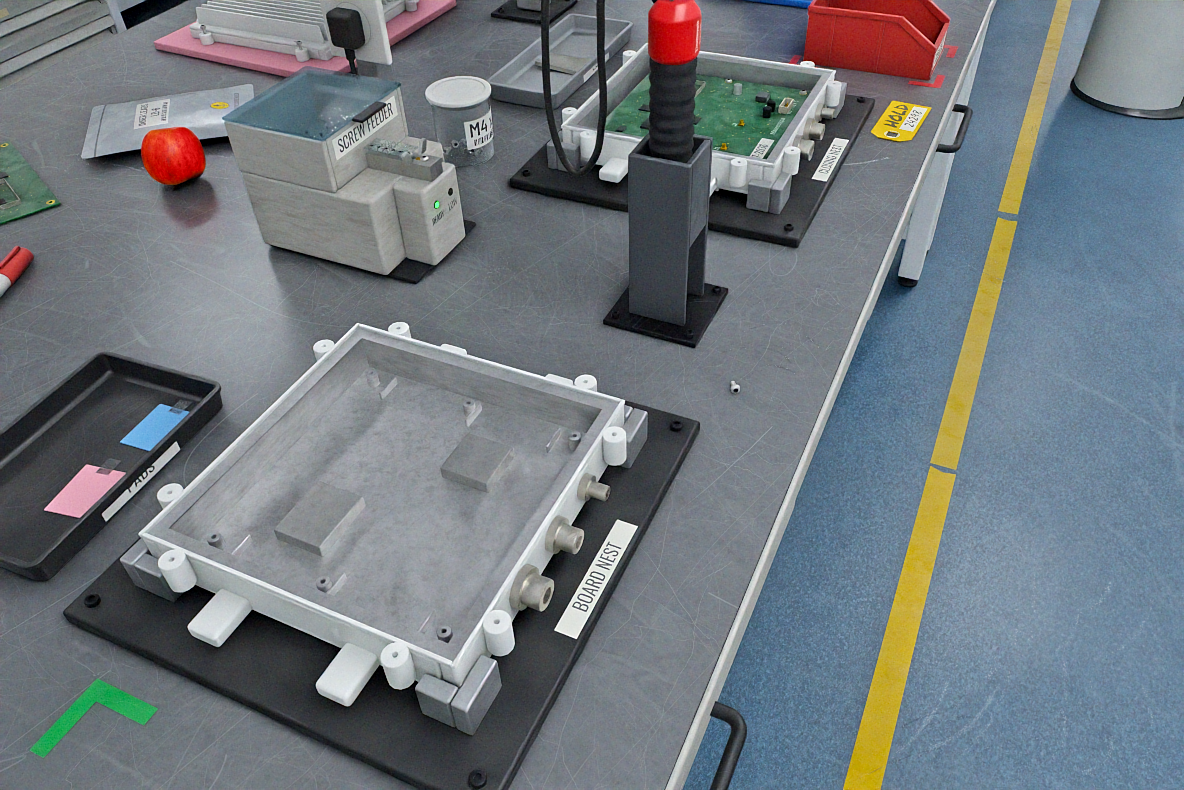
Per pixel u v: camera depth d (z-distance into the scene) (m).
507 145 1.108
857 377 2.045
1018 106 2.968
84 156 1.094
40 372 0.824
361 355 0.758
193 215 1.014
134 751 0.557
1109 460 1.837
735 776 1.395
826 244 0.928
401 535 0.638
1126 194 2.557
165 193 1.051
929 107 1.135
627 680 0.579
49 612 0.634
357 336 0.754
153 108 1.158
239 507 0.663
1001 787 1.370
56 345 0.852
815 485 1.816
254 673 0.579
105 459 0.735
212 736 0.562
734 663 1.535
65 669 0.600
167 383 0.790
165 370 0.781
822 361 0.796
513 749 0.536
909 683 1.497
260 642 0.595
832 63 1.232
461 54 1.314
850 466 1.850
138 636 0.602
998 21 3.480
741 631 0.629
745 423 0.744
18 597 0.644
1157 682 1.485
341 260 0.920
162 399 0.785
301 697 0.566
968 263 2.347
